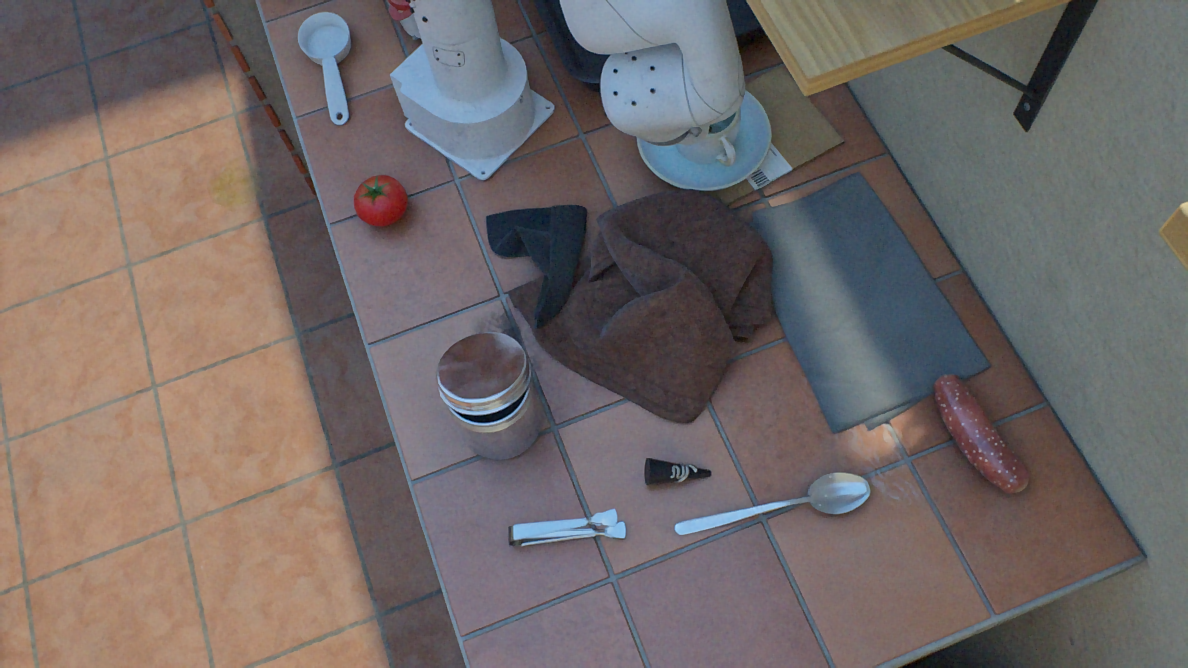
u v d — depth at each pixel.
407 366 1.068
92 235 2.204
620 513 0.985
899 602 0.932
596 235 1.119
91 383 2.051
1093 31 0.753
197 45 2.414
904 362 1.028
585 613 0.947
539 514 0.990
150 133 2.312
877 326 1.047
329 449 1.955
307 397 2.005
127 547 1.900
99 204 2.238
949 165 1.030
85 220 2.222
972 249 1.047
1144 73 0.719
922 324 1.038
